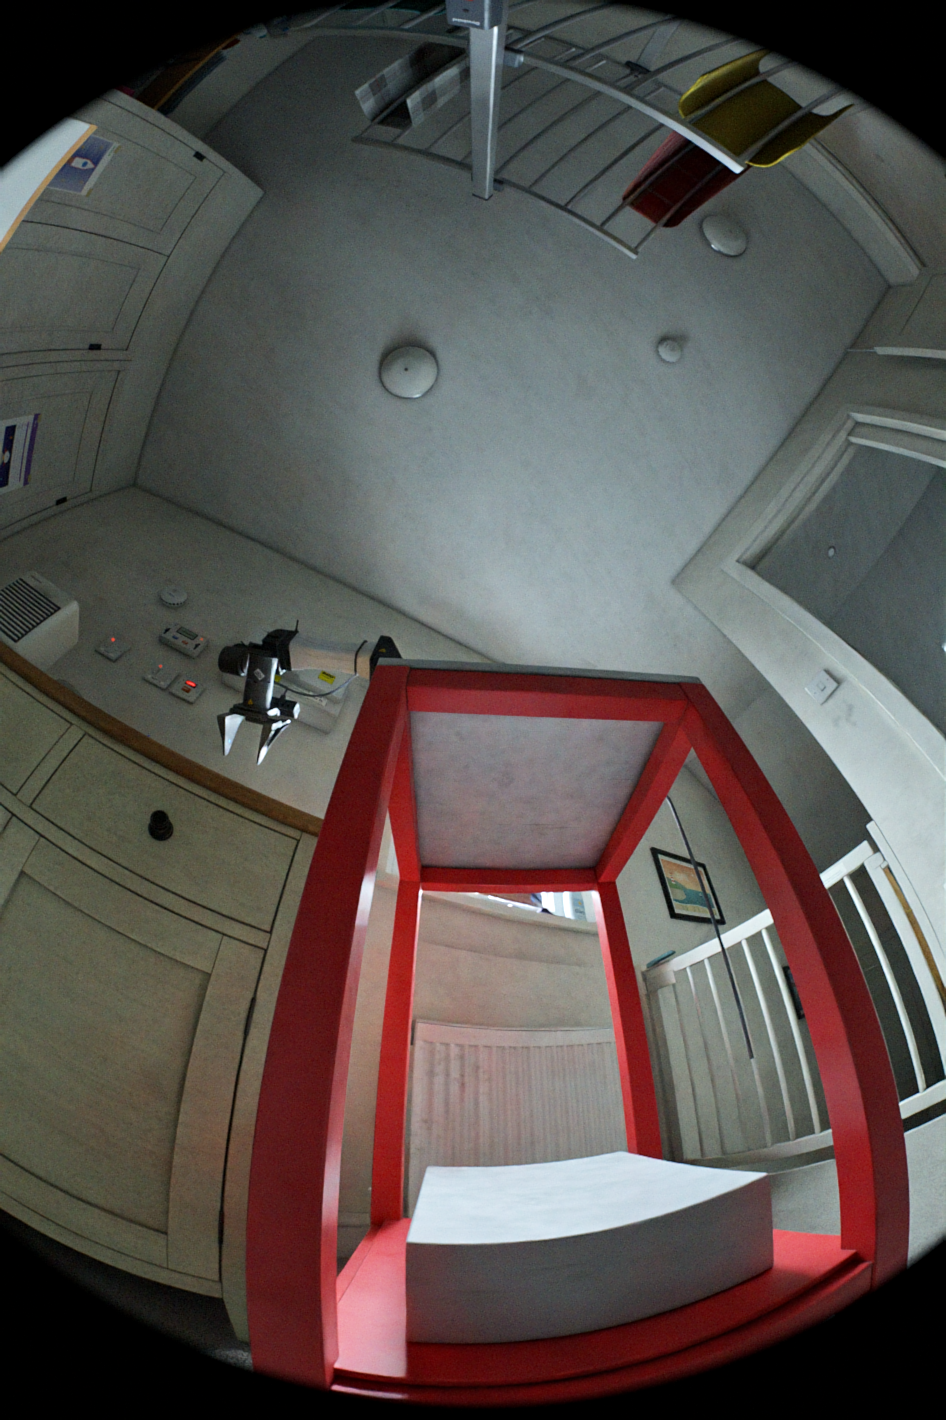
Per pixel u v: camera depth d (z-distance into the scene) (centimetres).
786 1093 48.0
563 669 45.1
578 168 65.7
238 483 158.8
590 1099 61.7
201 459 148.7
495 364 133.4
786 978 148.8
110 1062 18.6
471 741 50.3
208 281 91.8
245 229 77.1
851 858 70.8
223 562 151.1
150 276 62.5
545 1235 9.0
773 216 60.7
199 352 115.1
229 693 109.5
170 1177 11.8
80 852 32.1
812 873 23.6
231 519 169.3
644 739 50.5
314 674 120.1
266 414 140.4
